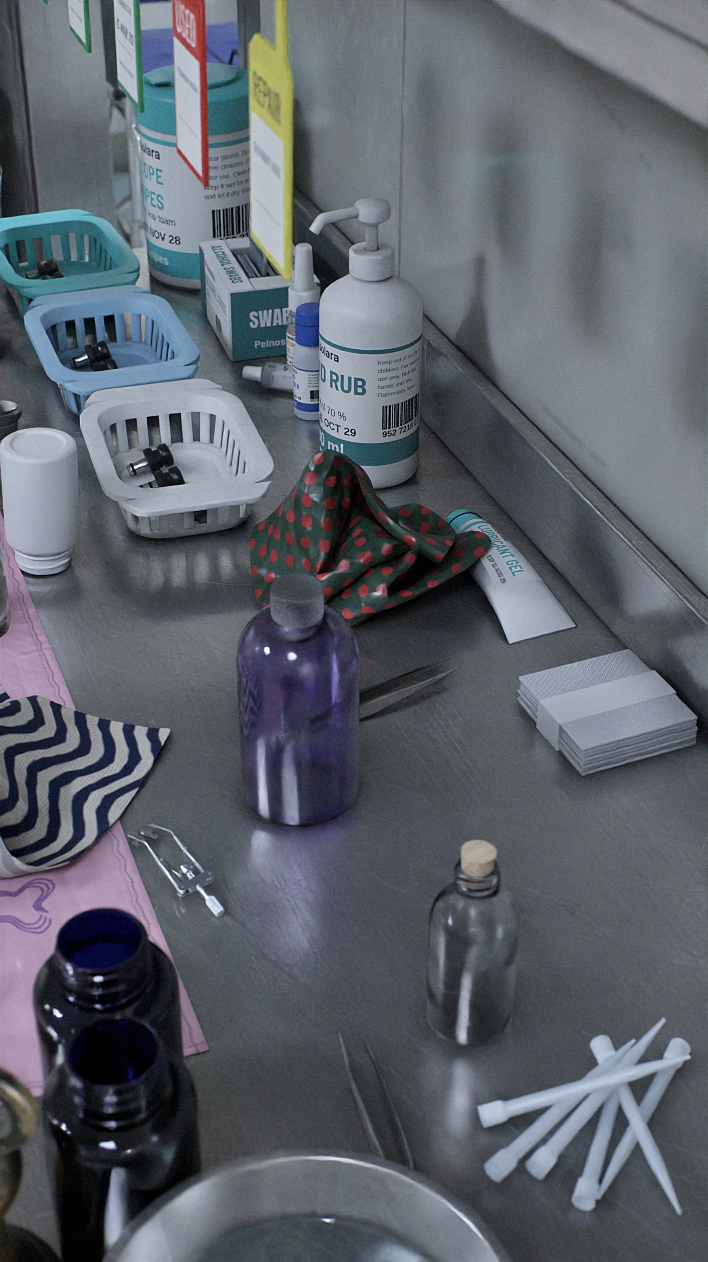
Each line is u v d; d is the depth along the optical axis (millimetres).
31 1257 643
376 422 1163
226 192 1440
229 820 898
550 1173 711
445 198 1202
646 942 824
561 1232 687
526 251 1094
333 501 1043
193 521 1128
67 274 1507
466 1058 763
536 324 1100
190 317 1440
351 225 1397
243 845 882
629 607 1016
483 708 982
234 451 1185
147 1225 617
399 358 1142
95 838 876
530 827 895
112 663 1017
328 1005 789
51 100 2713
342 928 831
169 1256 626
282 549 1067
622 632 1031
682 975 806
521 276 1108
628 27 450
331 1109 739
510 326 1139
